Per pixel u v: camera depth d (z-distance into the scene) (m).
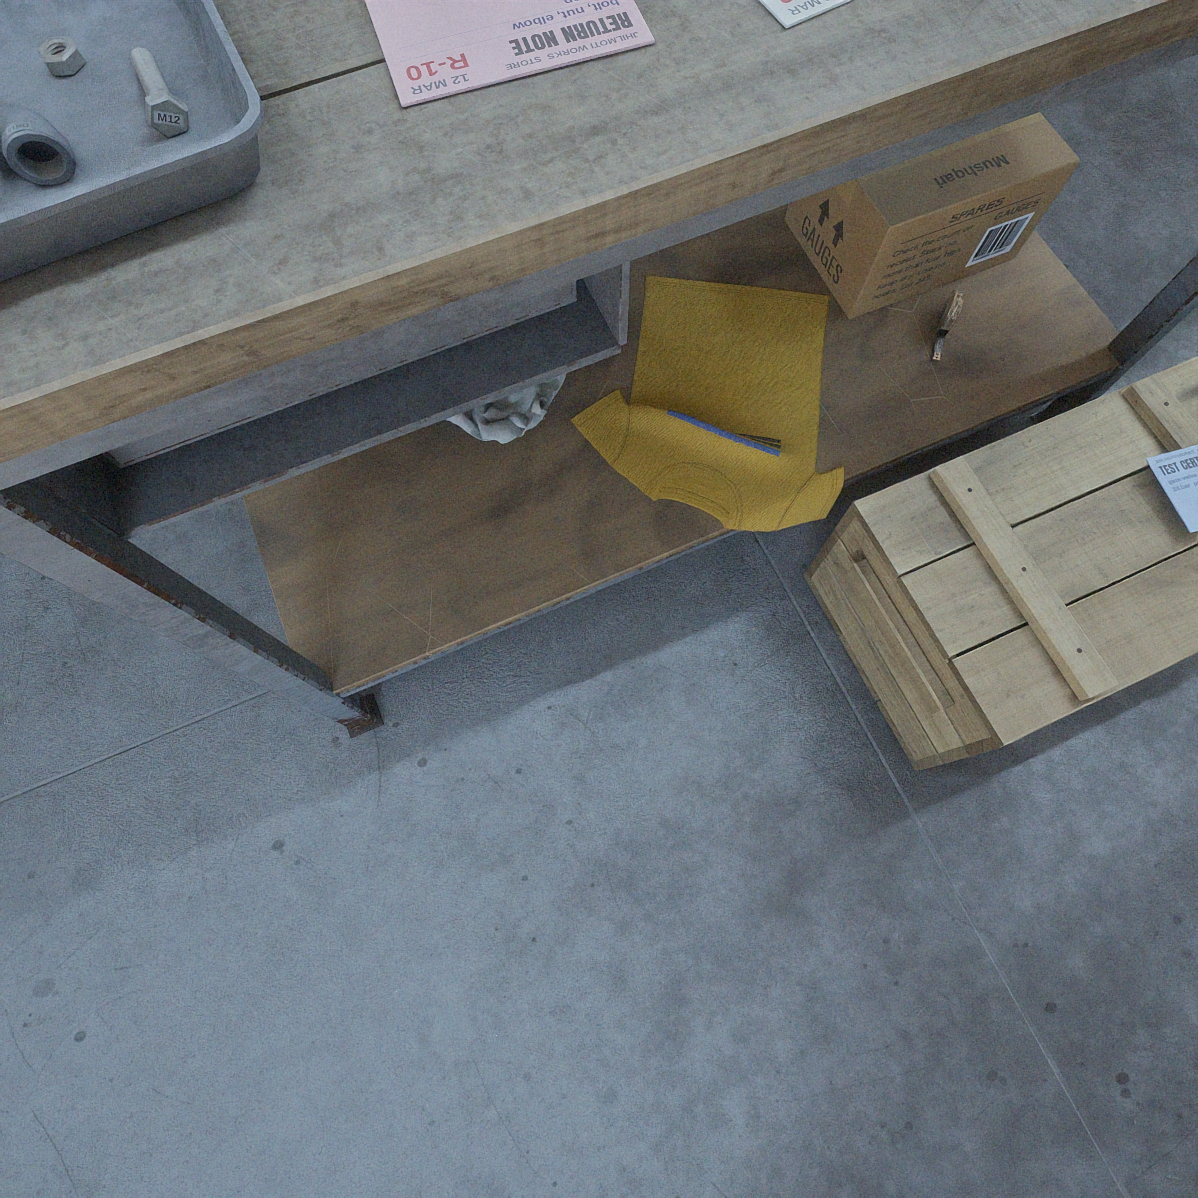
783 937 1.053
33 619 1.228
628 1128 0.981
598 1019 1.023
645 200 0.403
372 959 1.052
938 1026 1.014
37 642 1.215
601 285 0.589
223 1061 1.013
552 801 1.119
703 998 1.029
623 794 1.121
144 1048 1.020
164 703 1.178
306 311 0.376
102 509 0.550
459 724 1.160
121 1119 0.993
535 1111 0.988
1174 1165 0.958
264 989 1.042
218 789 1.133
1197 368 1.003
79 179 0.391
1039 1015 1.016
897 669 1.024
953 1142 0.970
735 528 1.044
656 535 1.042
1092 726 1.144
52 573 0.520
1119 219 1.469
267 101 0.415
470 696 1.174
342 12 0.438
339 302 0.380
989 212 1.046
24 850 1.108
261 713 1.170
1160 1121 0.974
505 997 1.034
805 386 1.116
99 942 1.065
